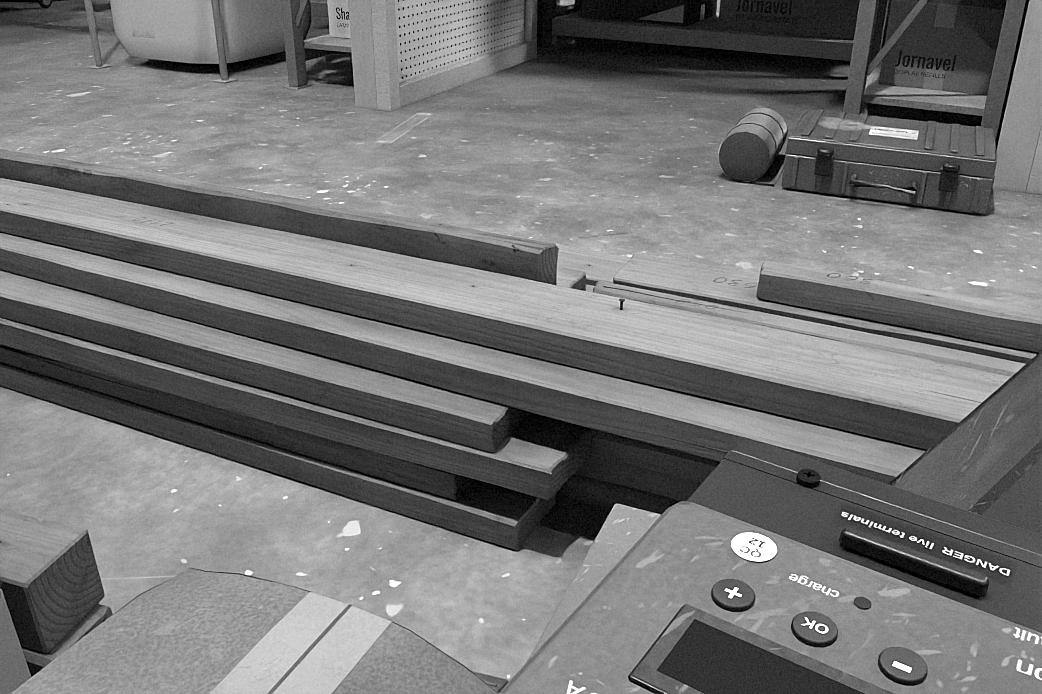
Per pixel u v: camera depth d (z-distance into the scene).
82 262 1.218
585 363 0.953
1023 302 1.571
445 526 1.026
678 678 0.208
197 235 1.307
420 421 0.983
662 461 0.985
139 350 1.140
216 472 1.124
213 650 0.432
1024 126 2.057
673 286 1.151
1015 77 2.026
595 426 0.924
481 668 0.850
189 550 0.995
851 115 2.233
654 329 1.043
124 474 1.119
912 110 2.832
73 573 0.775
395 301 1.033
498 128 2.600
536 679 0.210
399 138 2.504
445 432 0.974
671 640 0.219
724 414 0.882
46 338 1.201
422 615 0.911
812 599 0.233
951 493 0.562
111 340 1.156
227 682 0.414
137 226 1.229
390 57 2.715
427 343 1.011
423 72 2.943
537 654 0.219
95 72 3.350
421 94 2.905
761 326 1.051
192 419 1.152
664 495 1.014
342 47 2.991
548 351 0.967
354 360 1.041
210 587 0.478
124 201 1.442
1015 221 1.937
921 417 0.814
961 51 2.371
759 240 1.827
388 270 1.193
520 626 0.898
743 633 0.221
